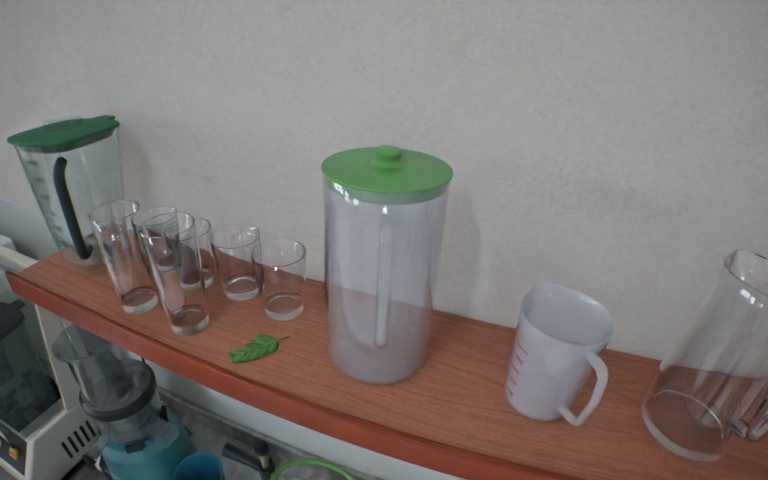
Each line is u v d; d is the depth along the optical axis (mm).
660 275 463
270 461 674
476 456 372
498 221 508
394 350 517
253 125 563
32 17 615
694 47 350
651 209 435
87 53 608
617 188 439
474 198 505
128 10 544
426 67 453
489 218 510
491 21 408
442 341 536
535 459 381
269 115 548
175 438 762
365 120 507
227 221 661
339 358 499
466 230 528
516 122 448
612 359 509
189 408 986
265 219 631
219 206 652
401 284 599
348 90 496
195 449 862
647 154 411
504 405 443
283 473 905
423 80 461
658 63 369
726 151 379
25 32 637
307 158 558
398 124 495
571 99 416
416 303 606
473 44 425
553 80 414
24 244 978
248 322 546
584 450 389
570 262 498
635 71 380
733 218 404
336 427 418
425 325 563
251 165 595
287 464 687
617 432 407
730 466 360
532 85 424
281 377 465
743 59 337
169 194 682
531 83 423
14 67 689
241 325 539
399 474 823
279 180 590
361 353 509
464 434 409
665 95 379
